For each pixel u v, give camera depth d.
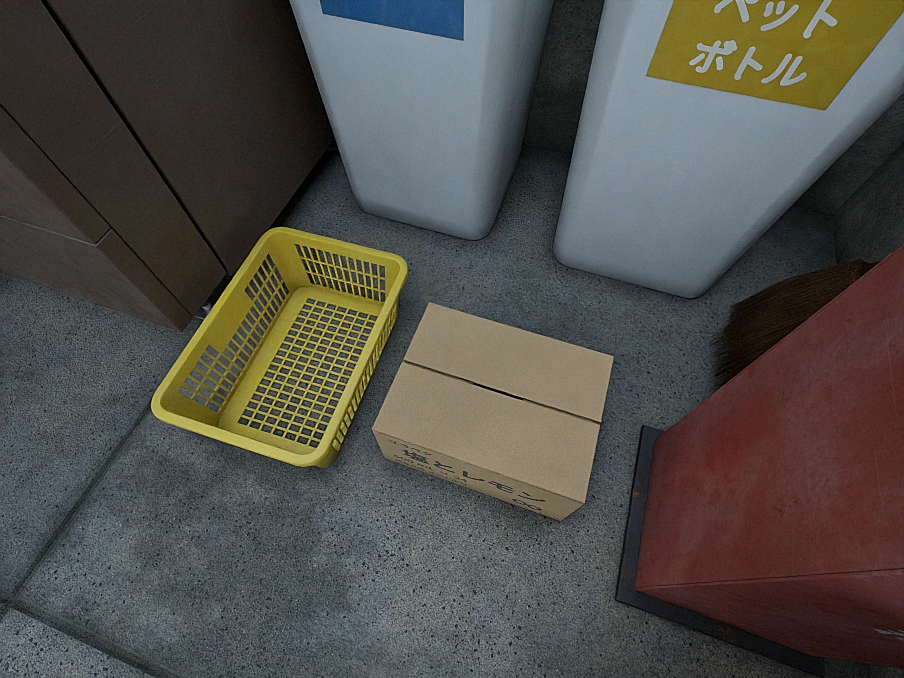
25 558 0.645
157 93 0.553
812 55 0.476
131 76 0.517
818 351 0.380
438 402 0.608
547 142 1.054
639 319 0.840
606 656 0.589
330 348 0.807
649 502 0.657
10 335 0.822
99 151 0.508
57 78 0.448
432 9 0.565
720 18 0.476
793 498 0.356
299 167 0.874
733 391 0.507
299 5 0.620
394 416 0.599
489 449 0.577
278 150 0.800
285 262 0.819
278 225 0.956
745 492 0.424
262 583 0.630
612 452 0.719
